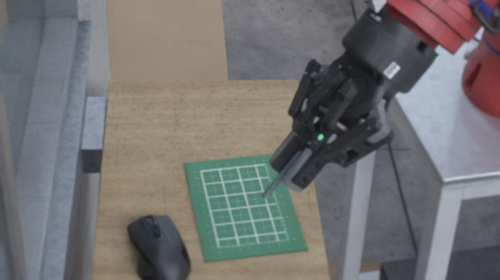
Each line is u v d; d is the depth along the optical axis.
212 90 1.535
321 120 0.884
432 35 0.844
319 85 0.937
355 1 3.535
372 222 2.665
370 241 2.610
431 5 0.837
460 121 1.758
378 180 2.795
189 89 1.538
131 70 2.620
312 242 1.279
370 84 0.869
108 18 2.819
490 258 2.229
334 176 2.810
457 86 1.839
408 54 0.855
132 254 1.265
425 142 1.714
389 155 2.879
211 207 1.328
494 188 1.674
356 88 0.875
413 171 2.824
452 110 1.783
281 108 1.499
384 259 2.559
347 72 0.901
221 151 1.422
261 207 1.327
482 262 2.220
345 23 3.425
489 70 1.758
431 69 1.882
